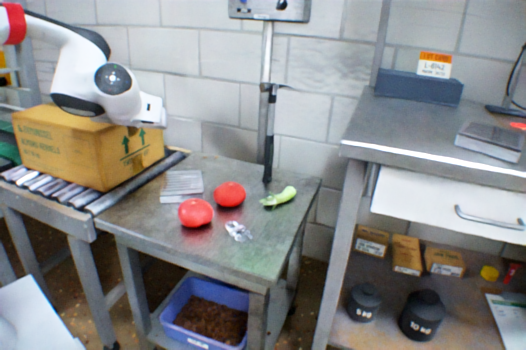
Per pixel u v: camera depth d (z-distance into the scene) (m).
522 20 0.921
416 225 1.322
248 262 0.673
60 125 0.849
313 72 1.236
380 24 1.044
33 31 0.539
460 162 0.535
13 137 1.247
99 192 0.909
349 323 0.900
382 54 1.079
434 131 0.685
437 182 0.573
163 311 0.978
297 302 1.324
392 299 0.988
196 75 1.426
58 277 1.335
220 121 1.472
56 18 1.594
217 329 1.017
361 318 0.893
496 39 0.972
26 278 0.799
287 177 1.046
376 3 1.067
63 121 0.871
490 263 1.153
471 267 1.133
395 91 0.971
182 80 1.461
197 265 0.741
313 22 1.165
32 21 0.523
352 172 0.633
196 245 0.712
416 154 0.558
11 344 0.604
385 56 1.123
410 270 1.086
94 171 0.867
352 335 0.862
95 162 0.852
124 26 1.462
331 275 0.751
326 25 1.153
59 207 0.817
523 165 0.537
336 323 0.899
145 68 1.507
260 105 1.088
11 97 1.992
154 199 0.876
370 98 0.951
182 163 1.097
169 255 0.765
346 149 0.599
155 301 1.277
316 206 1.464
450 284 1.052
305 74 1.250
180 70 1.444
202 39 1.349
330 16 1.137
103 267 1.424
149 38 1.437
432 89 0.930
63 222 0.819
